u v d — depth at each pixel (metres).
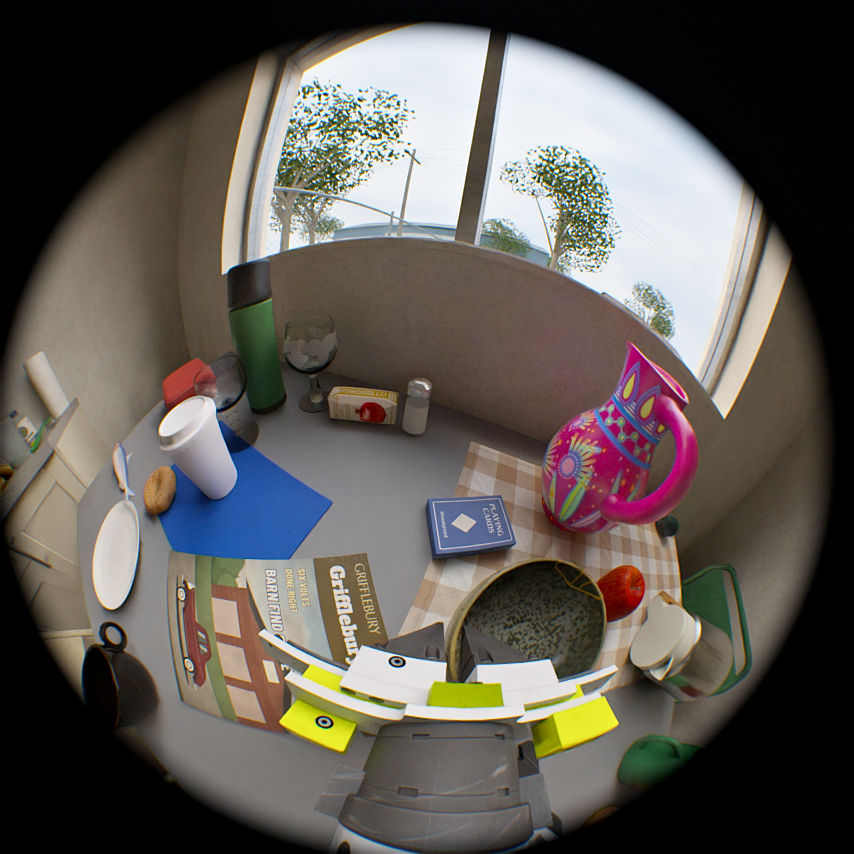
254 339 0.247
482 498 0.256
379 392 0.337
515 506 0.274
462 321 0.333
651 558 0.196
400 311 0.356
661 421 0.106
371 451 0.315
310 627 0.140
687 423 0.071
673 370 0.186
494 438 0.368
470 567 0.212
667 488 0.080
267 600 0.146
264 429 0.316
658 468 0.305
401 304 0.347
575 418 0.219
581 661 0.085
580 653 0.096
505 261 0.236
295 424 0.333
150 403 0.565
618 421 0.156
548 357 0.313
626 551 0.216
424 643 0.092
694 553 0.282
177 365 0.694
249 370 0.274
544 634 0.140
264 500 0.230
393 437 0.340
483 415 0.434
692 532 0.299
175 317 0.536
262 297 0.218
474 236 0.281
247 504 0.220
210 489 0.192
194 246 0.280
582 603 0.138
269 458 0.278
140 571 0.080
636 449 0.141
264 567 0.170
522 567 0.162
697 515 0.263
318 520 0.229
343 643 0.136
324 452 0.302
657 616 0.087
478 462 0.324
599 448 0.169
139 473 0.178
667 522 0.205
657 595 0.125
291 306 0.410
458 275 0.282
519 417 0.406
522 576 0.174
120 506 0.105
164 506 0.159
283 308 0.419
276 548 0.193
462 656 0.096
